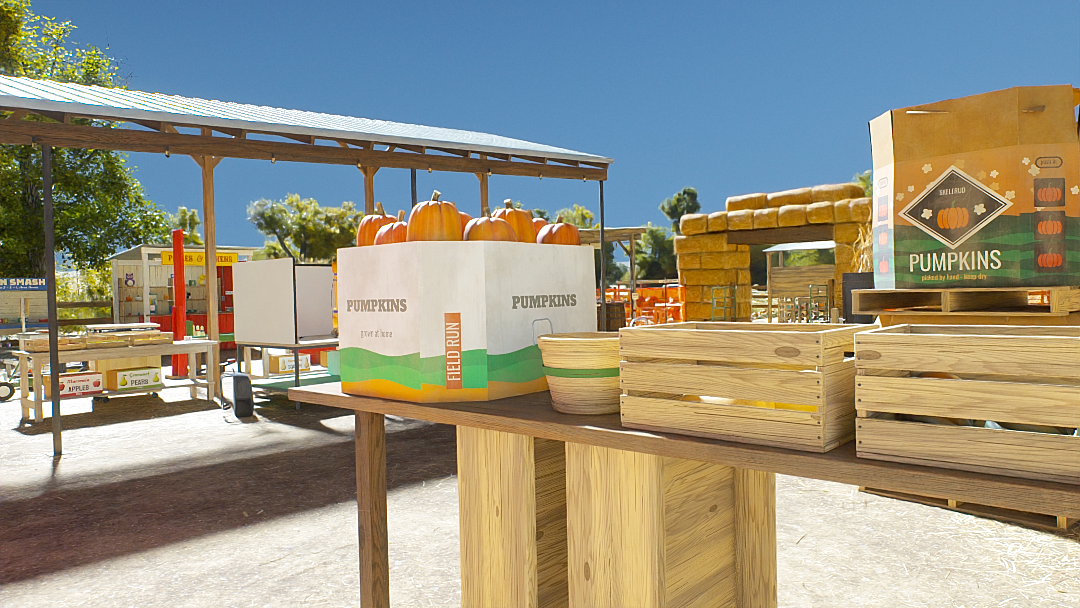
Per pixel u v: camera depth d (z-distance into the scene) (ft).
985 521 12.067
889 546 11.024
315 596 9.678
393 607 9.282
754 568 6.991
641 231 53.207
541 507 6.931
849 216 51.152
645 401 5.179
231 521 13.014
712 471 6.765
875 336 4.130
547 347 5.903
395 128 32.507
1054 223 11.824
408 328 6.815
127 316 54.591
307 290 30.479
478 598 6.655
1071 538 11.184
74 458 18.553
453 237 6.941
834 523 12.143
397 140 26.852
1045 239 11.838
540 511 6.920
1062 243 11.825
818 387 4.349
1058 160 11.809
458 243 6.735
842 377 4.568
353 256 7.364
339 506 13.785
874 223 14.187
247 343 27.517
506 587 6.415
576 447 5.846
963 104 12.414
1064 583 9.538
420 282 6.710
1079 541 11.049
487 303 6.766
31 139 18.590
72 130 19.278
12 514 13.759
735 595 7.108
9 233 71.420
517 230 7.647
